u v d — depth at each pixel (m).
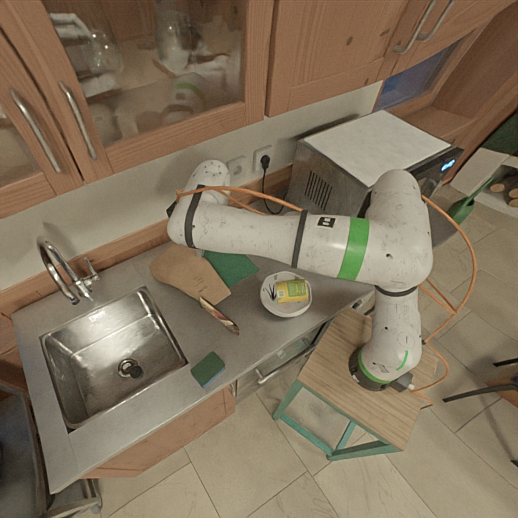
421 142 1.095
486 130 2.329
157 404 0.870
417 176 1.000
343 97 1.212
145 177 0.988
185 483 1.493
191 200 0.633
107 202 0.978
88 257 1.088
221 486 1.483
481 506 1.456
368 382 0.941
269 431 1.626
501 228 2.428
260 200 1.358
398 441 0.874
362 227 0.536
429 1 0.716
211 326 1.006
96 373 1.114
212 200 0.654
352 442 1.580
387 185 0.624
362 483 1.471
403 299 0.853
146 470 1.530
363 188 0.954
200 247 0.651
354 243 0.529
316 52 0.629
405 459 1.525
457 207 2.341
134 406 0.868
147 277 1.128
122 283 1.115
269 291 1.060
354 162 1.025
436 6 0.738
